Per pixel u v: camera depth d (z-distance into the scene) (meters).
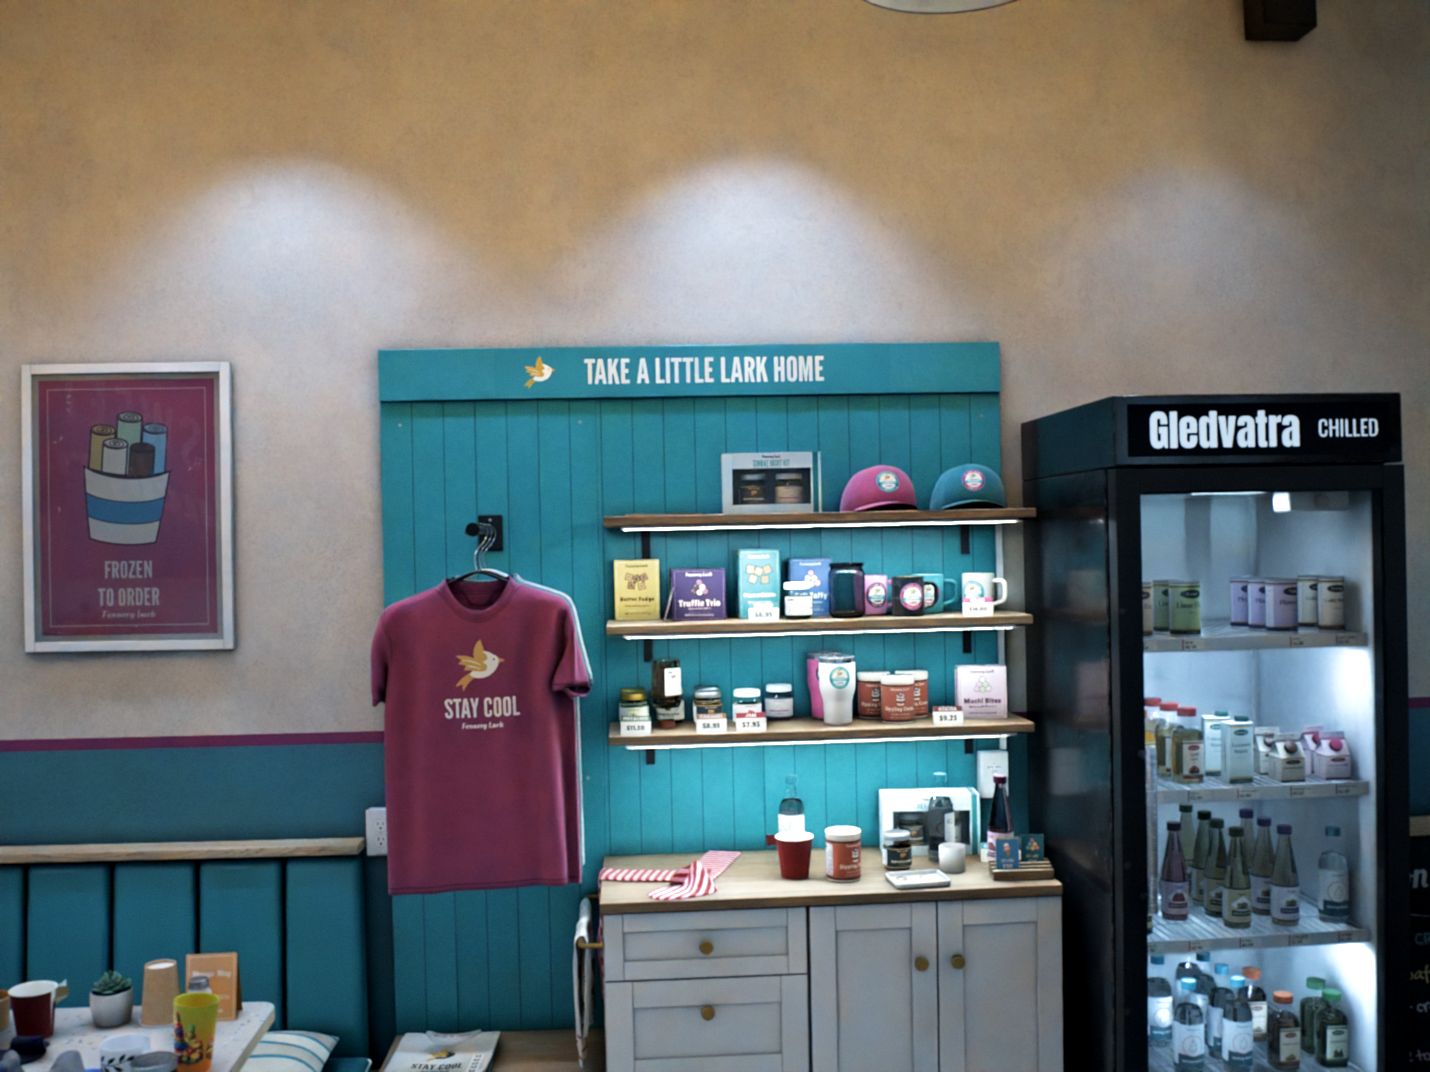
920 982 2.899
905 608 3.105
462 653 2.934
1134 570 2.684
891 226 3.350
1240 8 3.408
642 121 3.310
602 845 3.276
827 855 2.997
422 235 3.276
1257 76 3.411
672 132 3.315
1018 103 3.371
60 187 3.220
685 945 2.874
